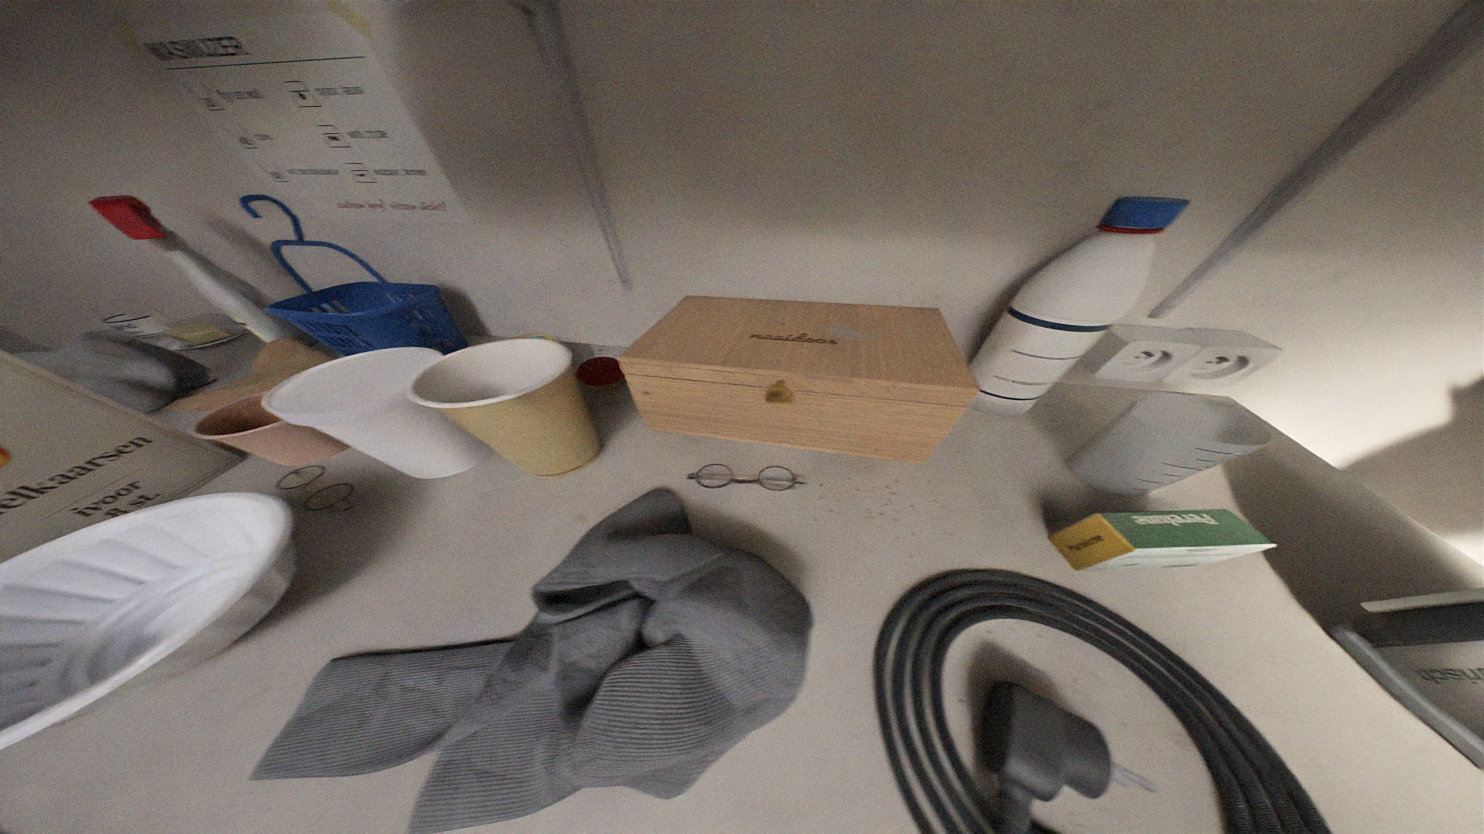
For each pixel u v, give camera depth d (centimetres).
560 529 30.2
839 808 17.2
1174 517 24.1
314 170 44.6
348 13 31.7
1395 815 16.6
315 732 19.3
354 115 38.4
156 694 21.4
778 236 39.7
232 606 21.2
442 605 25.3
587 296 52.1
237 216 53.3
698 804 17.4
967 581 25.9
